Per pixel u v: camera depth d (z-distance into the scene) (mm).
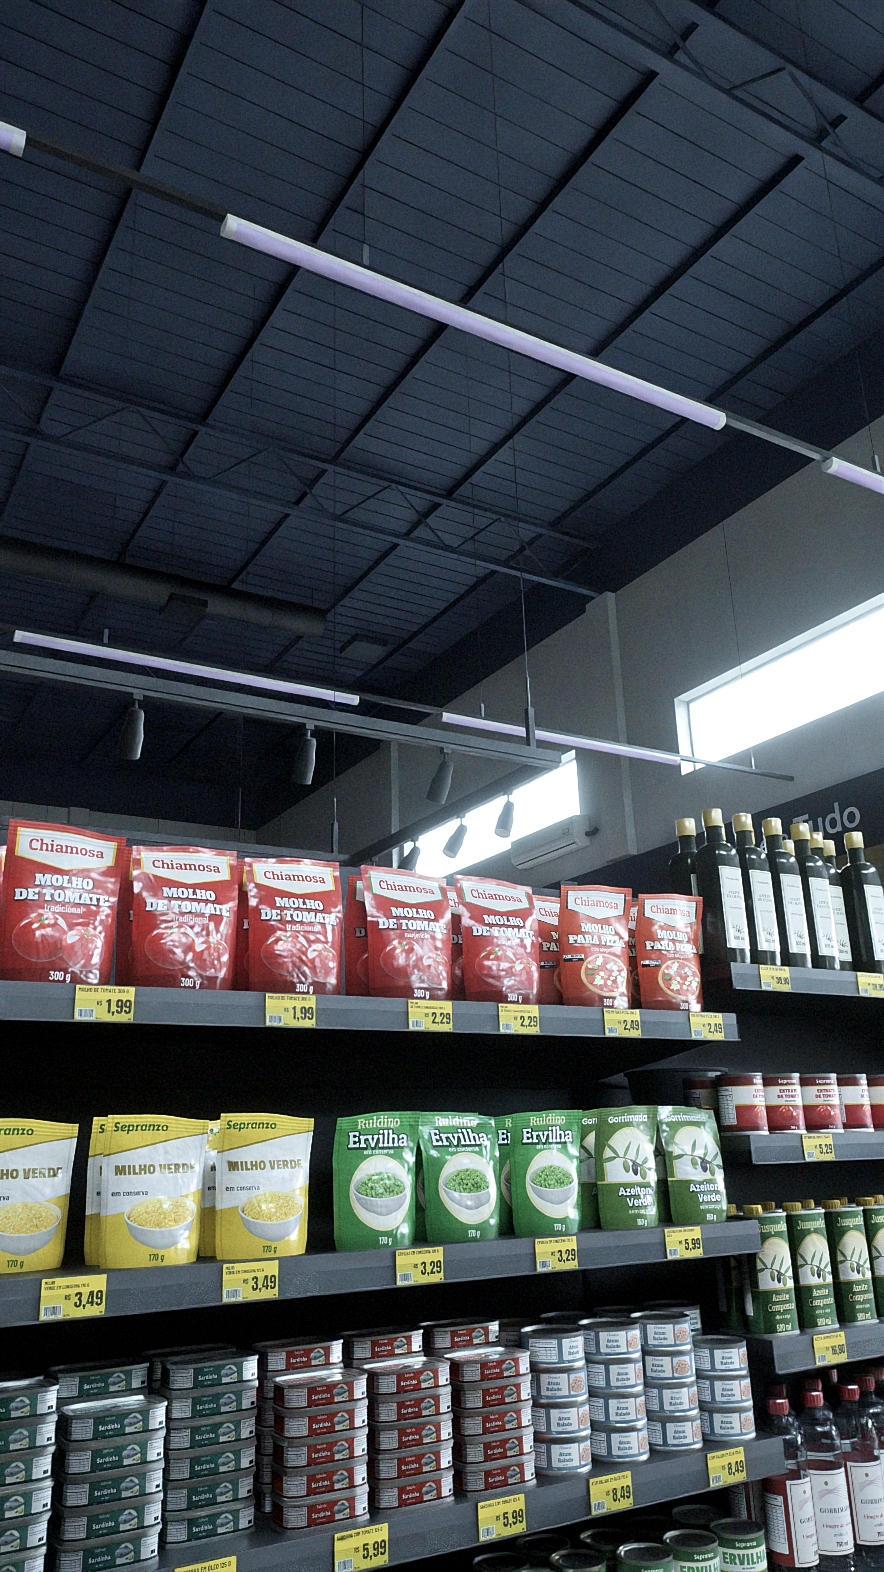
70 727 18829
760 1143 1701
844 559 10142
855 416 10261
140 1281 1202
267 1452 1303
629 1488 1423
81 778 20601
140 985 1335
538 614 14379
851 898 2036
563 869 13171
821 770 10038
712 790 11201
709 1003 2107
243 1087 1734
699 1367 1591
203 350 10166
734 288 9630
